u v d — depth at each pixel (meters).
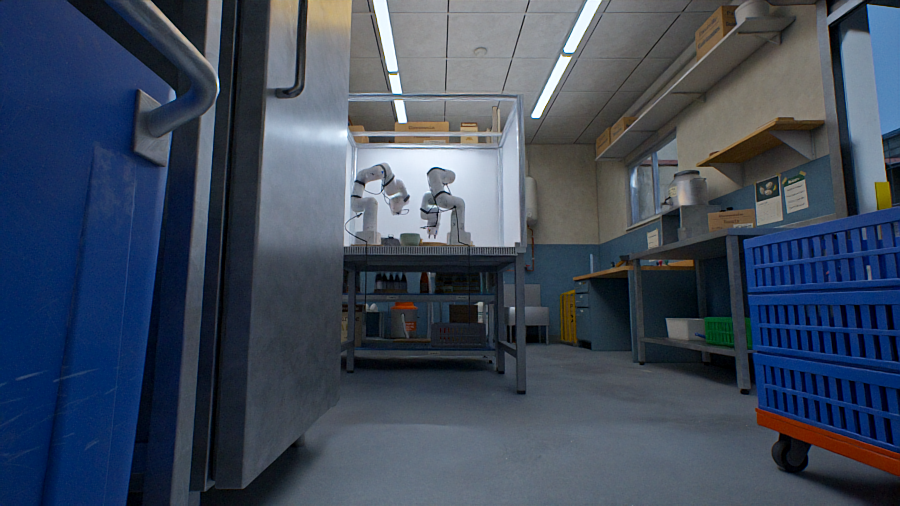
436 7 3.224
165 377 0.583
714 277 3.340
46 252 0.334
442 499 0.991
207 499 0.989
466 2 3.172
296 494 1.015
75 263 0.360
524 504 0.967
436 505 0.961
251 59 0.821
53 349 0.343
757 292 1.262
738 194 3.078
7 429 0.310
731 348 2.418
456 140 5.803
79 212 0.363
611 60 3.909
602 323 4.483
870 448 0.933
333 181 1.346
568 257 5.713
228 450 0.736
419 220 3.083
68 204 0.352
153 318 0.761
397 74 4.023
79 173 0.362
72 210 0.356
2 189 0.301
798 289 1.113
